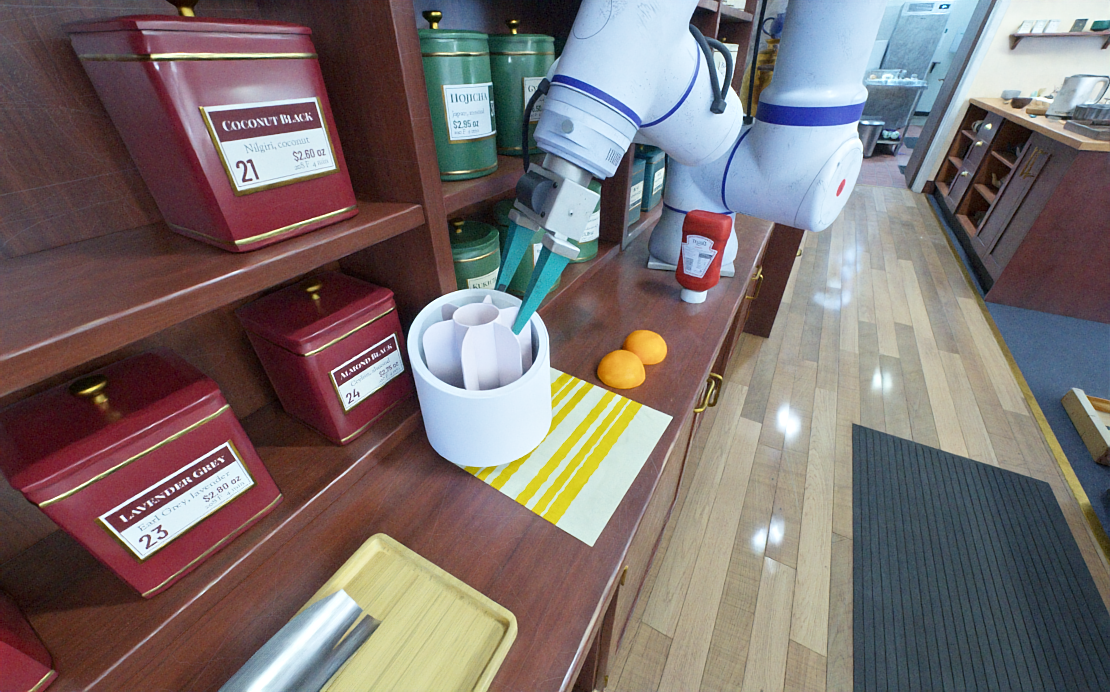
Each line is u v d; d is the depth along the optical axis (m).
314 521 0.445
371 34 0.383
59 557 0.389
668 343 0.714
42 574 0.376
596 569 0.403
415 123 0.414
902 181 5.116
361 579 0.391
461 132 0.507
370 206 0.450
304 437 0.509
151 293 0.289
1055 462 1.629
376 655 0.342
